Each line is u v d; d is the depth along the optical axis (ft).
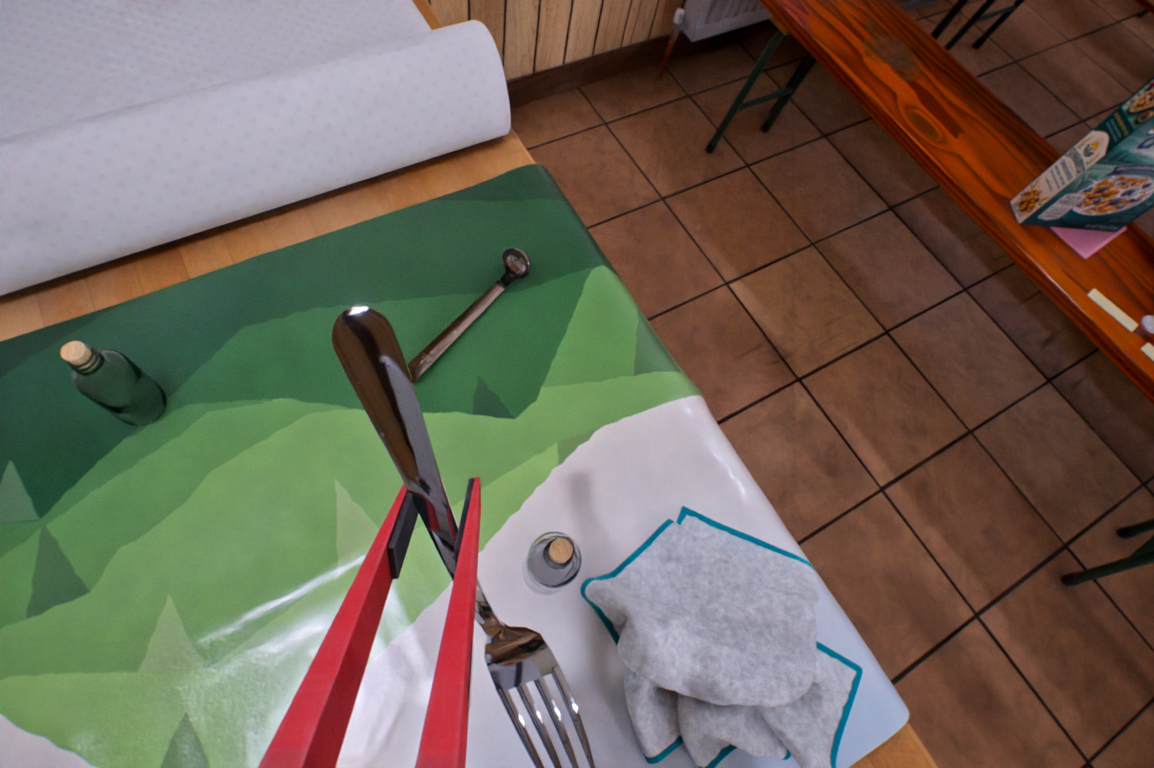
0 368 1.680
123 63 2.201
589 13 5.266
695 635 1.490
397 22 2.456
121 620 1.457
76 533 1.526
